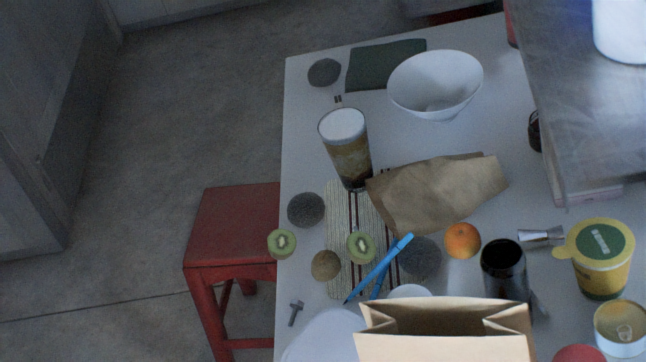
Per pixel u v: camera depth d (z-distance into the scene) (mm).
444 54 1733
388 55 1898
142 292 2626
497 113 1688
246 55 3391
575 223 1449
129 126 3251
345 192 1633
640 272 1349
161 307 2564
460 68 1719
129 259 2742
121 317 2575
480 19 1918
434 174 1602
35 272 2809
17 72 2760
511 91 1724
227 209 2121
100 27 3504
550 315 1335
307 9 3516
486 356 967
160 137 3154
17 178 2637
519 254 1262
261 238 2021
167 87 3371
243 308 2482
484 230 1488
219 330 2178
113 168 3094
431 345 974
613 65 768
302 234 1589
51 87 2978
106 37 3549
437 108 1731
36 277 2791
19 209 2715
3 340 2630
